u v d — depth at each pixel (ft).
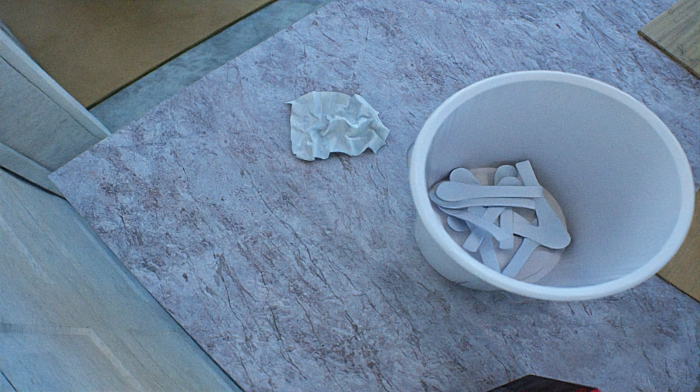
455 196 2.534
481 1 2.963
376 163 2.641
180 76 5.981
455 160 2.422
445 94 2.766
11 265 2.898
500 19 2.924
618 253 1.935
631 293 2.440
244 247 2.503
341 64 2.820
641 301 2.428
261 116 2.719
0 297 2.429
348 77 2.794
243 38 6.146
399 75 2.800
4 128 4.037
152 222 2.538
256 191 2.591
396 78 2.794
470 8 2.946
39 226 3.871
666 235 1.692
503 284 1.597
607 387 2.302
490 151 2.437
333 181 2.610
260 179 2.611
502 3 2.960
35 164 4.602
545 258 2.482
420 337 2.376
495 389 2.270
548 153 2.341
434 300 2.430
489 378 2.318
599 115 1.941
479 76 2.803
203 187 2.596
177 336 4.741
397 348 2.360
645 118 1.794
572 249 2.408
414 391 2.300
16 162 4.330
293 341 2.367
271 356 2.345
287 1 6.320
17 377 2.024
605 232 2.160
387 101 2.751
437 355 2.351
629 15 2.950
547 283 2.221
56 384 2.212
